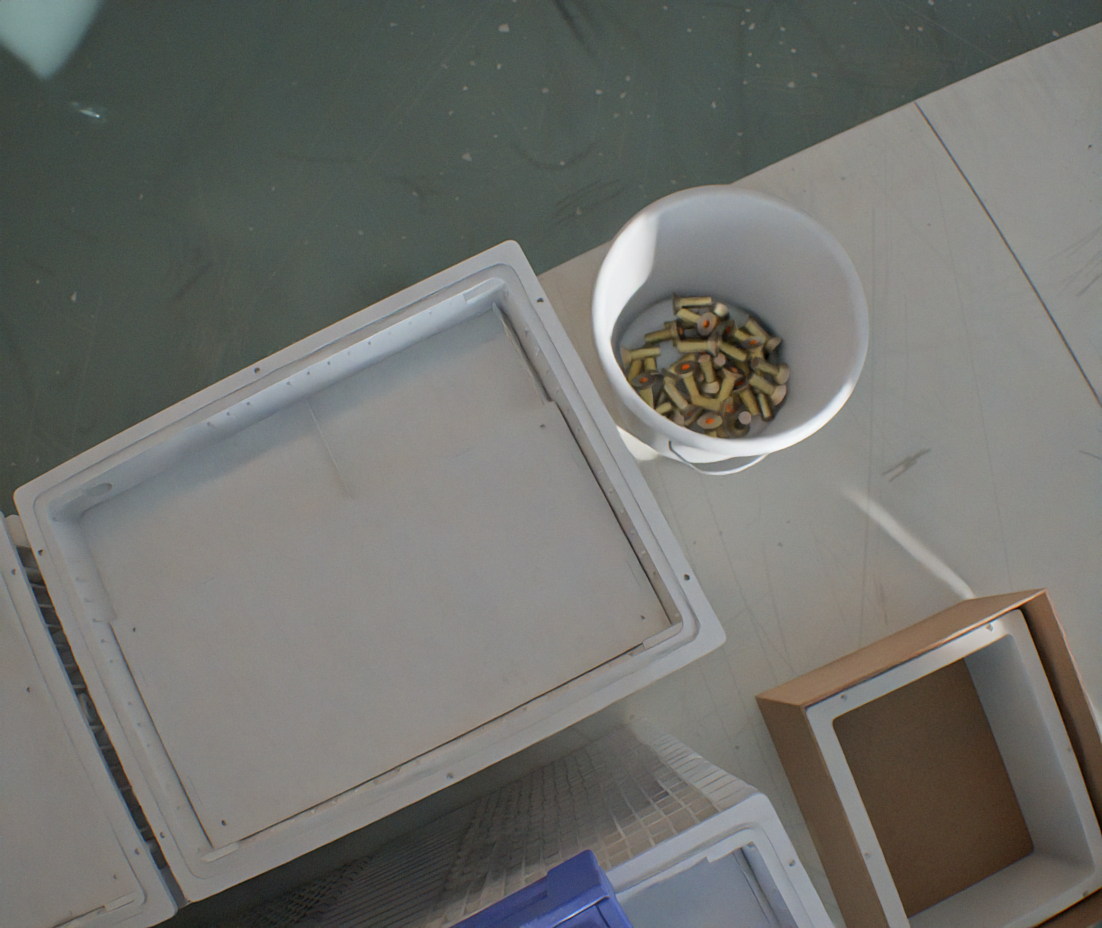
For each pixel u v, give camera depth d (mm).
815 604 1330
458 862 863
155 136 2216
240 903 1245
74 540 644
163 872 615
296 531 648
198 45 2262
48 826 609
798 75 2266
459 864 834
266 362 646
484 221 2185
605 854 611
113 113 2227
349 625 638
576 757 1194
